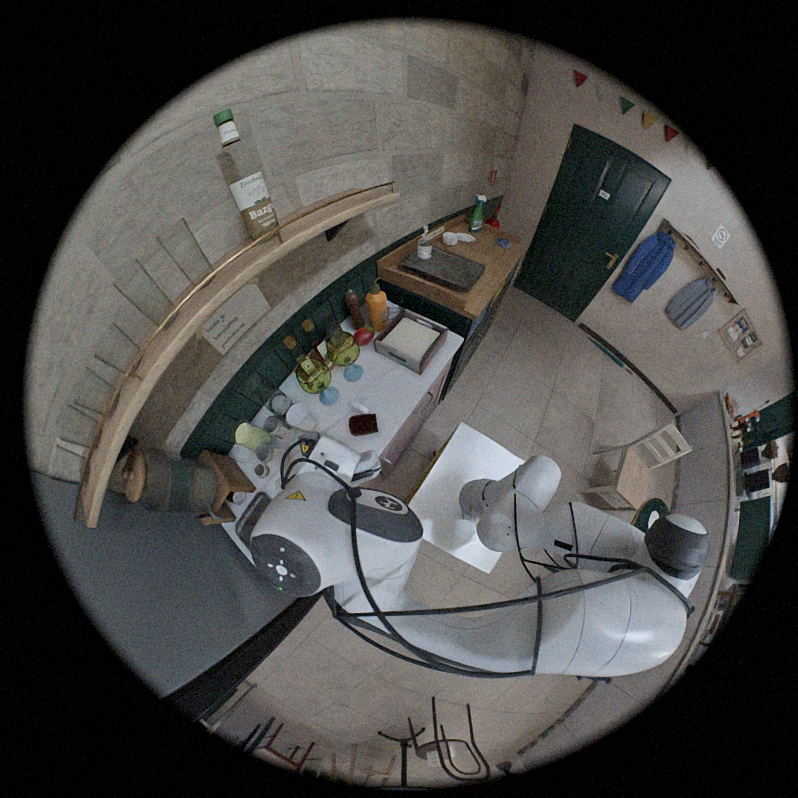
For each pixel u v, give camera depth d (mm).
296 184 340
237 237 324
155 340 222
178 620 137
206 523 413
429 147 522
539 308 2229
